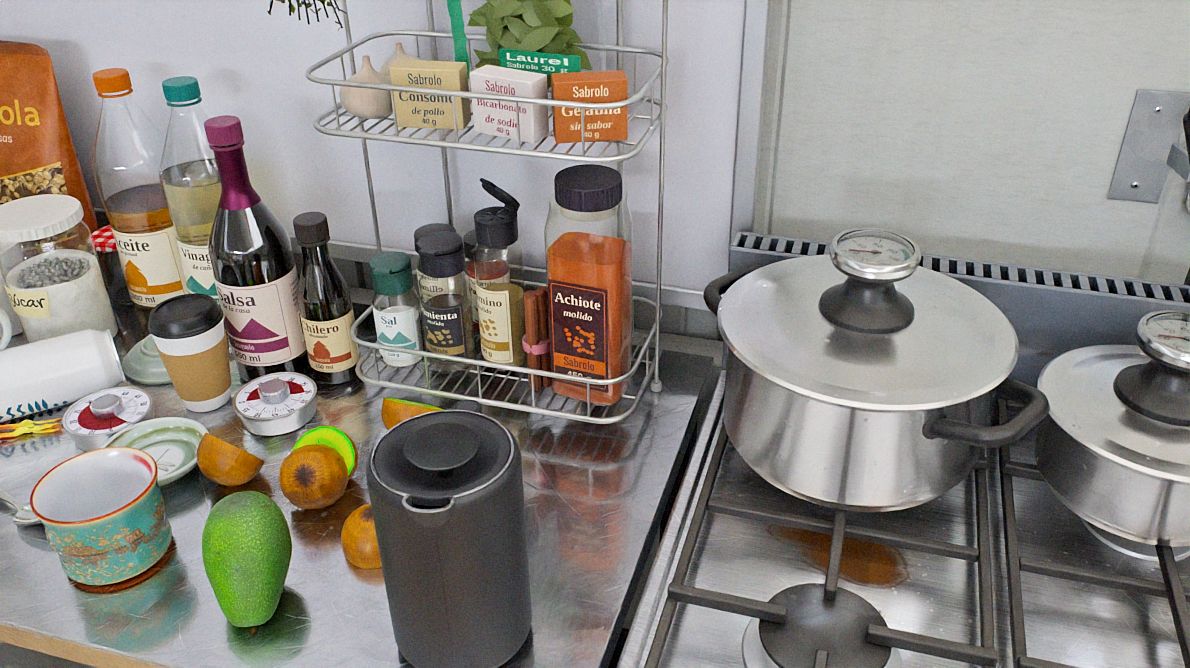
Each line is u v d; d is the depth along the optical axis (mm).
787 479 748
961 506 808
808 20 895
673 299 1008
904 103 909
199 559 784
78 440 891
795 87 930
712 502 770
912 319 747
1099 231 919
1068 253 938
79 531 722
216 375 933
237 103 1039
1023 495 819
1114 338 843
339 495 828
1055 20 838
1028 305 849
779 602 687
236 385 991
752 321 763
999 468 849
